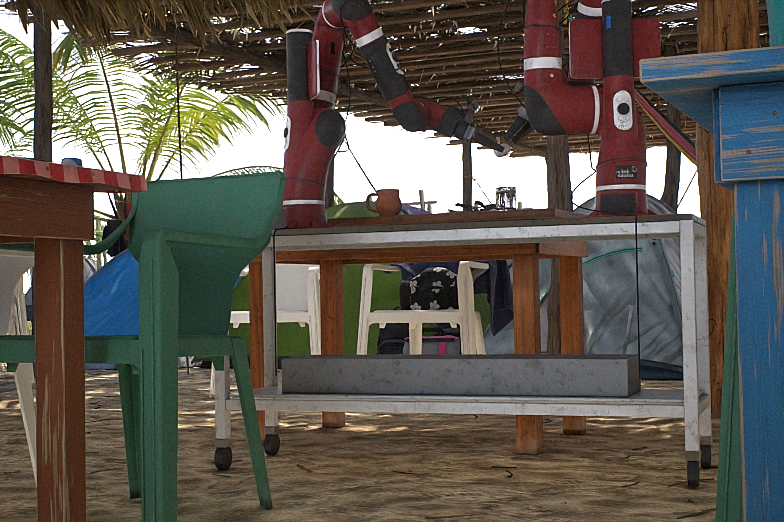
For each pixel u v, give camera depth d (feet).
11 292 10.422
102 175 7.643
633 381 10.892
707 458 11.137
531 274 12.383
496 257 14.633
